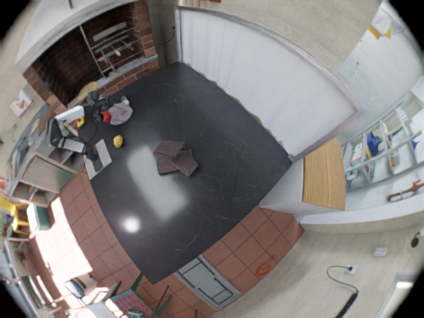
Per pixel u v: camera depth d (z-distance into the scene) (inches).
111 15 23.97
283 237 55.32
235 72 30.61
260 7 16.28
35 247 29.09
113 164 28.23
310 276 28.76
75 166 55.91
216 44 28.00
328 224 38.78
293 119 26.24
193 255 23.17
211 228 25.45
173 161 27.89
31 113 24.24
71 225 46.20
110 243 47.62
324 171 35.27
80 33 20.77
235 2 18.58
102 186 26.09
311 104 20.40
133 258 21.42
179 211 26.17
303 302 20.32
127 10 22.90
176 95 36.77
